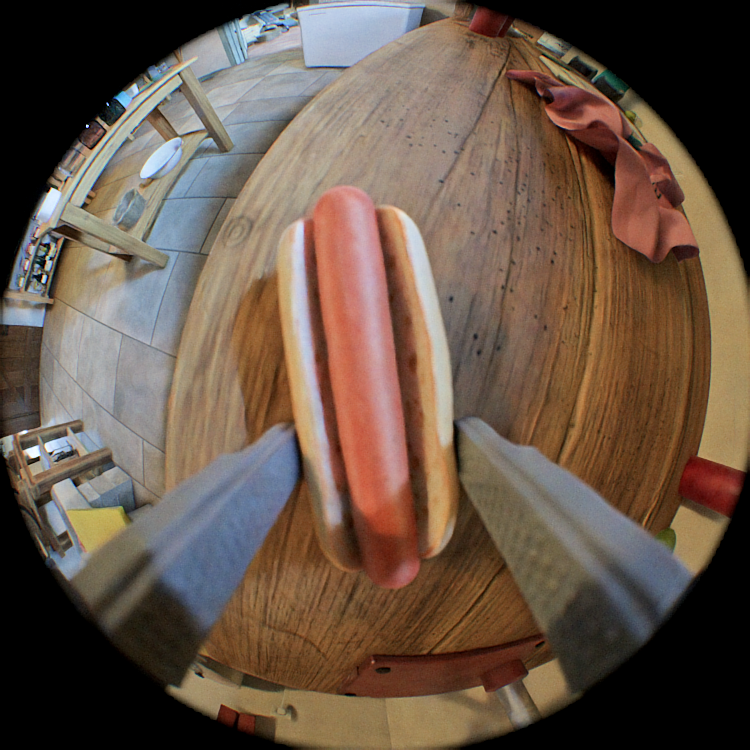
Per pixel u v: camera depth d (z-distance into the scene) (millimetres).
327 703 378
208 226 917
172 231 902
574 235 107
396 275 78
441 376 77
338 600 109
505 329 107
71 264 813
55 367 844
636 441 117
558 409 110
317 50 629
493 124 102
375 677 103
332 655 112
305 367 74
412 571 69
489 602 115
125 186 830
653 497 124
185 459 102
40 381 808
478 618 116
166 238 902
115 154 744
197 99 399
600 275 110
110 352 904
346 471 77
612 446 114
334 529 72
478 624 116
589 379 111
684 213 123
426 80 97
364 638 112
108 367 906
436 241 104
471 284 105
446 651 117
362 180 101
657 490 124
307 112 96
